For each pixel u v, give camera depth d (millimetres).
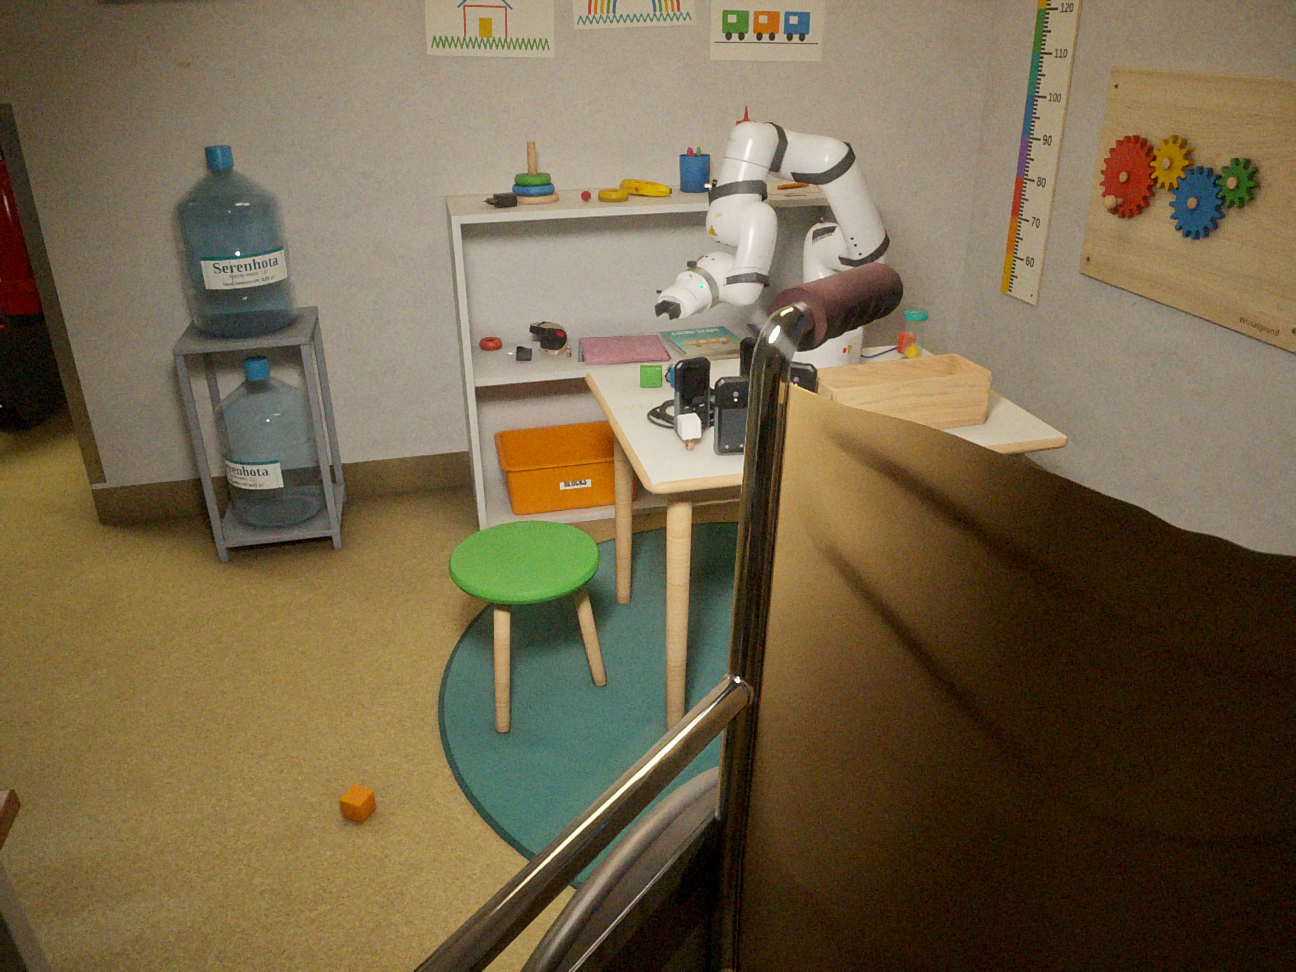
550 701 1795
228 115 2150
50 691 1829
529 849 1467
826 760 602
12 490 2659
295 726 1740
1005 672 515
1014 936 567
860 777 593
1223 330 1860
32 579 2215
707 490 1540
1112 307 2168
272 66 2130
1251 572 428
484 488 2602
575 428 2635
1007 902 563
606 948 575
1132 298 2101
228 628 2029
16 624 2042
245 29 2087
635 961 614
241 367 2393
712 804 736
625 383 1857
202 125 2146
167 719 1756
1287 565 421
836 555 547
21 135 2064
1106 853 519
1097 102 2131
